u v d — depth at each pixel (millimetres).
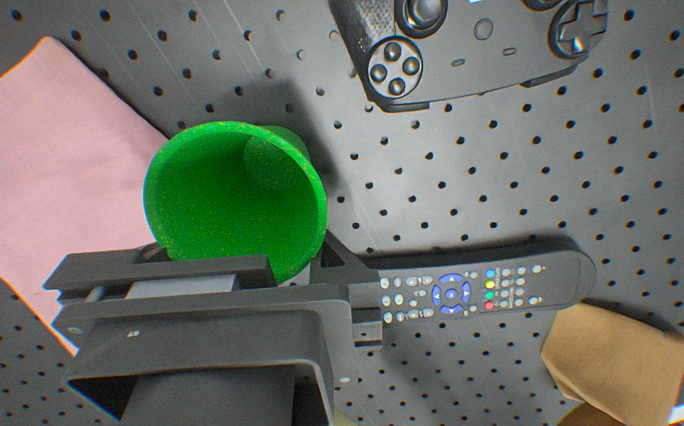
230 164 227
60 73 222
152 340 113
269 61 227
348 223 274
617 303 310
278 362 105
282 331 112
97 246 270
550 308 281
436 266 265
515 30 180
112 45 223
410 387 346
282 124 243
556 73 198
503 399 353
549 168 258
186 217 178
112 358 109
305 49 225
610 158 255
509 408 358
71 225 265
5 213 255
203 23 218
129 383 138
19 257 281
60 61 217
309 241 169
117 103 226
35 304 300
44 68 224
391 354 328
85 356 110
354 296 156
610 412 261
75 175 241
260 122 254
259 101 237
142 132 231
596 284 298
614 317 288
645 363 270
